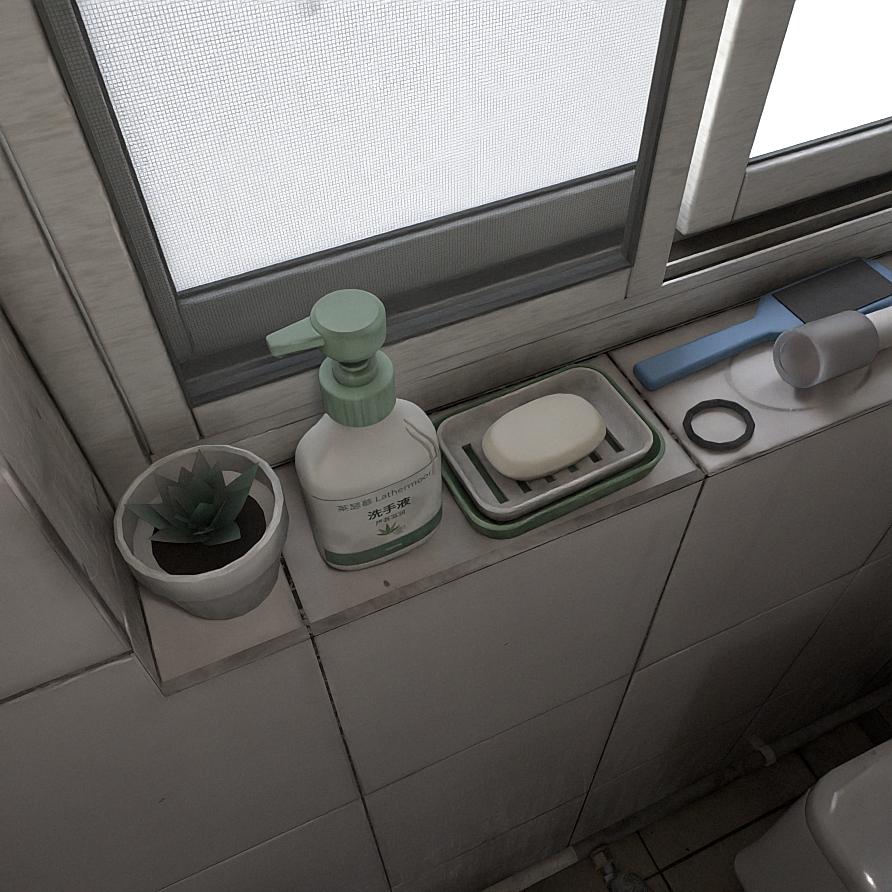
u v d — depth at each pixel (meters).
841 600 0.847
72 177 0.336
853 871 0.676
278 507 0.418
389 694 0.544
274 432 0.498
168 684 0.430
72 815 0.480
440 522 0.483
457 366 0.524
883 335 0.546
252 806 0.584
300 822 0.648
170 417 0.450
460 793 0.775
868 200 0.608
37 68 0.302
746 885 0.885
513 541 0.481
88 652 0.372
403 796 0.711
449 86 0.383
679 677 0.801
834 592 0.815
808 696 1.136
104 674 0.390
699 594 0.655
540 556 0.492
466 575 0.470
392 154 0.396
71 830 0.493
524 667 0.611
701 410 0.541
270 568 0.428
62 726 0.407
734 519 0.575
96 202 0.347
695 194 0.554
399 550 0.467
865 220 0.596
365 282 0.445
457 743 0.669
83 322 0.391
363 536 0.441
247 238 0.396
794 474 0.563
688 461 0.516
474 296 0.487
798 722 1.246
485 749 0.713
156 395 0.435
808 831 0.728
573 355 0.566
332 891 0.833
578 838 1.179
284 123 0.362
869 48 0.539
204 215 0.378
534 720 0.712
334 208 0.404
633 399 0.548
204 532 0.404
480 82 0.388
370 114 0.376
